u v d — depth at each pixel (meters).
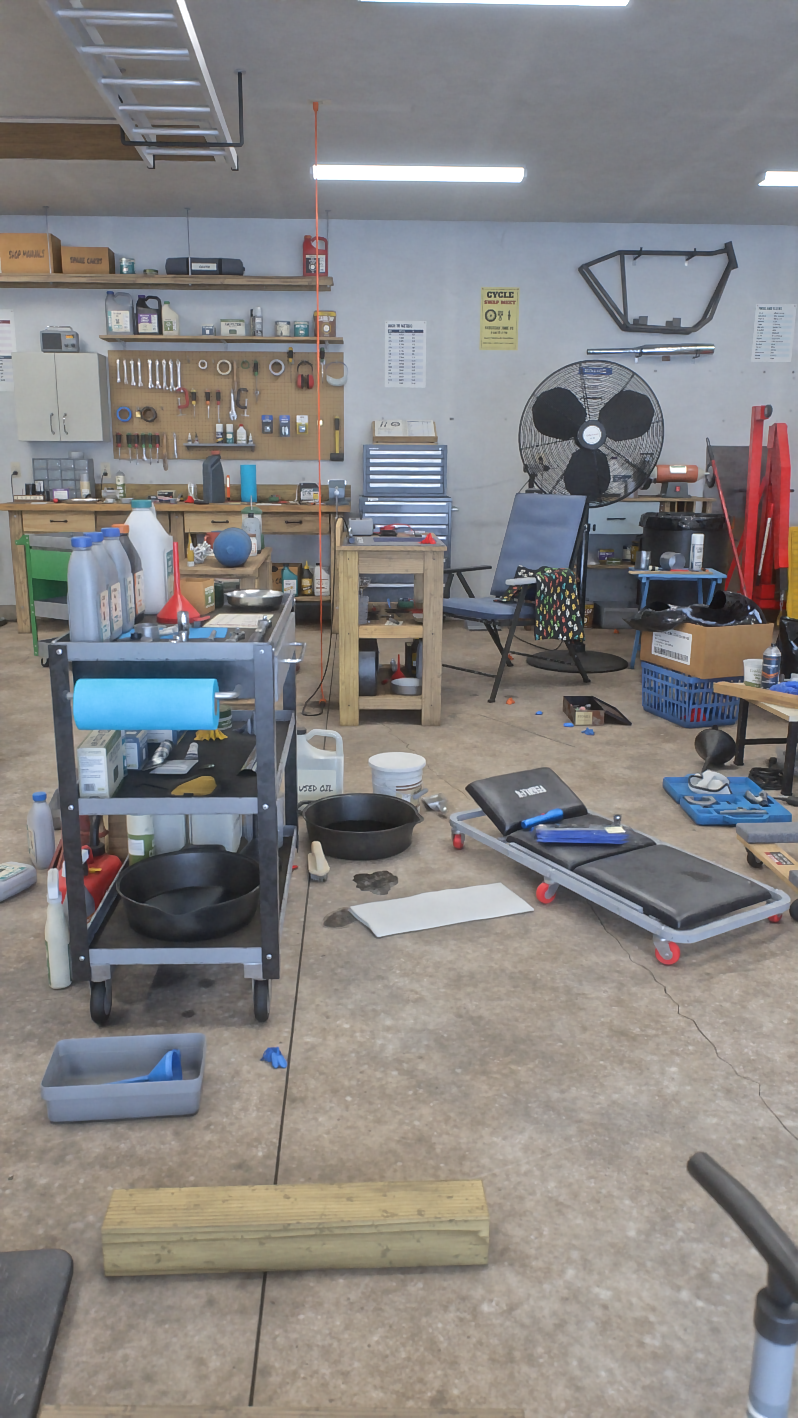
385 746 4.465
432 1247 1.596
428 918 2.791
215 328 7.239
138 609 2.452
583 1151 1.874
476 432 7.576
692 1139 1.908
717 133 5.230
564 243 7.275
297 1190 1.643
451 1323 1.501
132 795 2.236
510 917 2.820
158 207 6.877
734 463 7.669
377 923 2.748
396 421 7.434
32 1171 1.813
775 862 2.962
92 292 7.262
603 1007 2.363
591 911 2.860
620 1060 2.156
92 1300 1.538
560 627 5.429
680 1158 1.856
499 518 7.736
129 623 2.324
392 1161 1.844
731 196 6.495
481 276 7.313
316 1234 1.580
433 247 7.256
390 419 7.535
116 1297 1.543
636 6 3.758
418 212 6.974
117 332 7.185
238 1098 2.021
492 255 7.281
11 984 2.449
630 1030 2.269
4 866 2.988
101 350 7.359
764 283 7.381
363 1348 1.458
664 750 4.430
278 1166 1.837
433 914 2.818
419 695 4.847
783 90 4.610
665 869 2.825
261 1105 2.000
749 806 3.606
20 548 7.057
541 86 4.579
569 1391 1.393
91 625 2.053
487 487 7.677
